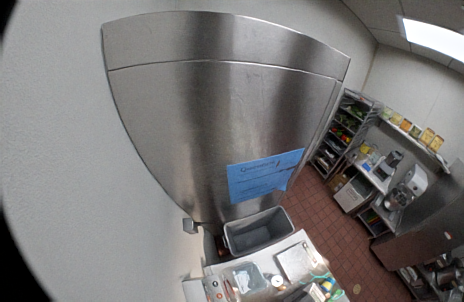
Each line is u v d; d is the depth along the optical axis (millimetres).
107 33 82
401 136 1222
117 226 88
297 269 422
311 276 410
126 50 123
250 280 389
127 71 143
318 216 1520
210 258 576
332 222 1419
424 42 484
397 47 1040
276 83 308
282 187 743
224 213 671
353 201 1374
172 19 140
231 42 211
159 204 286
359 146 1821
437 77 592
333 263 872
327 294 272
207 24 173
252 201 705
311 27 891
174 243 265
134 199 173
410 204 869
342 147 1944
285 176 666
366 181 1712
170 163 302
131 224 127
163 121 234
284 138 452
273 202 905
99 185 85
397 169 1250
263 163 490
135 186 194
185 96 231
